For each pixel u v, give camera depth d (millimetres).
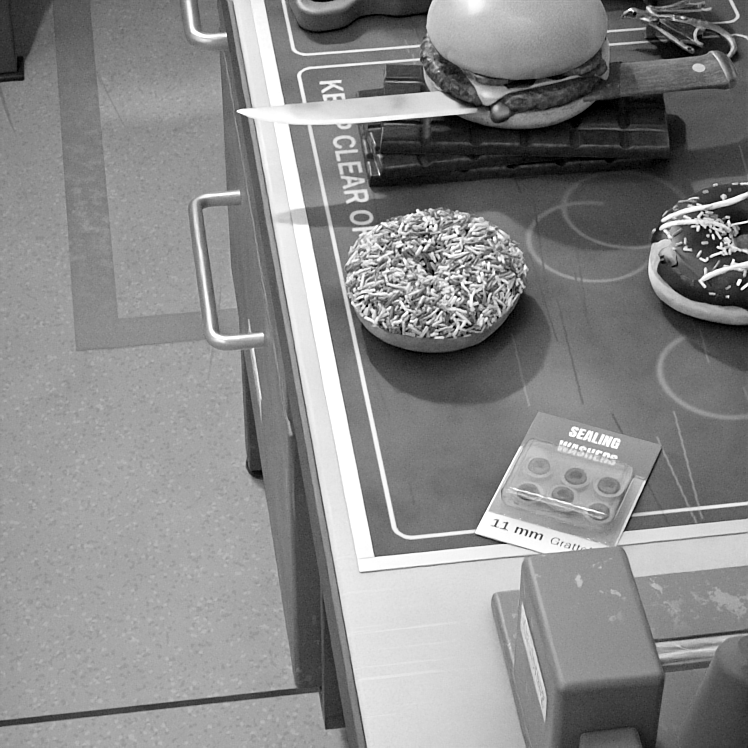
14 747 2048
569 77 1195
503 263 1105
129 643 2144
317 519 1019
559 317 1121
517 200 1194
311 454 1049
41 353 2461
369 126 1221
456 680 943
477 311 1085
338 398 1075
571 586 869
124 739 2056
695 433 1058
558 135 1202
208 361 2452
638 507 1021
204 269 1733
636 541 1004
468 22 1181
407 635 962
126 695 2095
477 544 1002
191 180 2701
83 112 2806
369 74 1283
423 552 998
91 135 2769
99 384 2423
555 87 1192
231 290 2544
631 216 1184
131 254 2593
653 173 1213
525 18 1176
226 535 2253
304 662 1673
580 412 1069
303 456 1069
